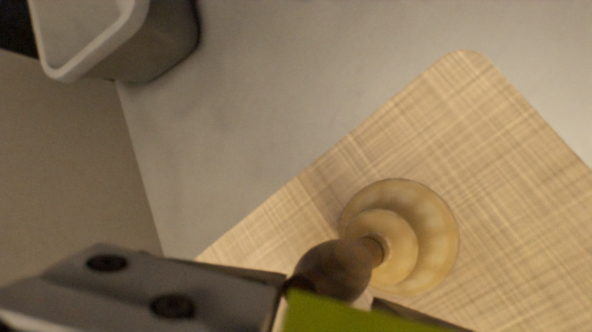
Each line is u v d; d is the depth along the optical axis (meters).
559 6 0.219
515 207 0.226
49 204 0.413
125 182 0.517
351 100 0.276
